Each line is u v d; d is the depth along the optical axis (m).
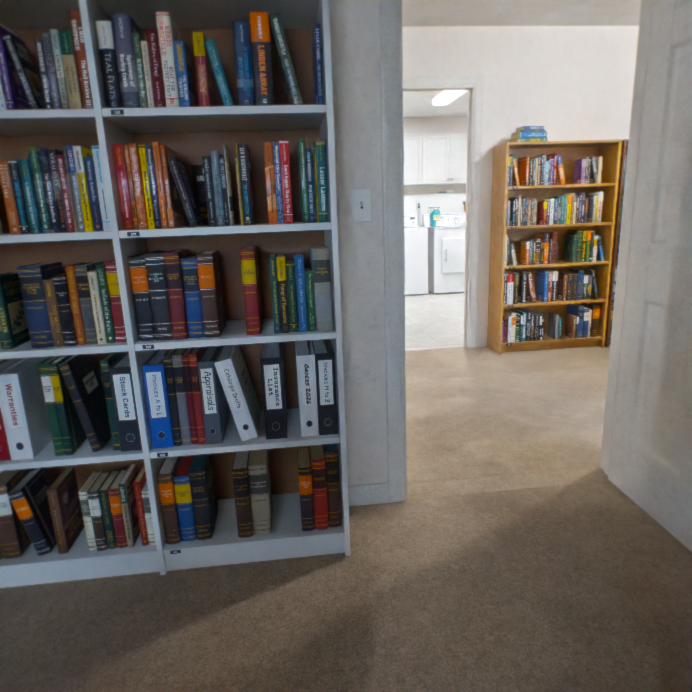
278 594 1.648
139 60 1.425
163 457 1.829
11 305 1.579
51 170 1.468
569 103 4.097
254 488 1.765
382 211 1.874
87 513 1.722
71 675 1.382
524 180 3.982
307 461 1.810
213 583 1.709
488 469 2.384
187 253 1.697
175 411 1.669
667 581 1.640
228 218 1.549
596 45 4.017
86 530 1.737
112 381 1.618
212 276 1.582
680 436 1.792
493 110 4.046
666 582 1.636
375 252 1.906
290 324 1.648
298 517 1.902
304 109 1.468
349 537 1.805
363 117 1.792
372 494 2.126
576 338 4.291
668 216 1.783
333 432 1.740
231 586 1.692
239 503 1.763
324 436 1.728
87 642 1.488
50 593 1.692
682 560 1.733
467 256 4.349
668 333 1.815
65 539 1.737
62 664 1.417
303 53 1.704
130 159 1.480
